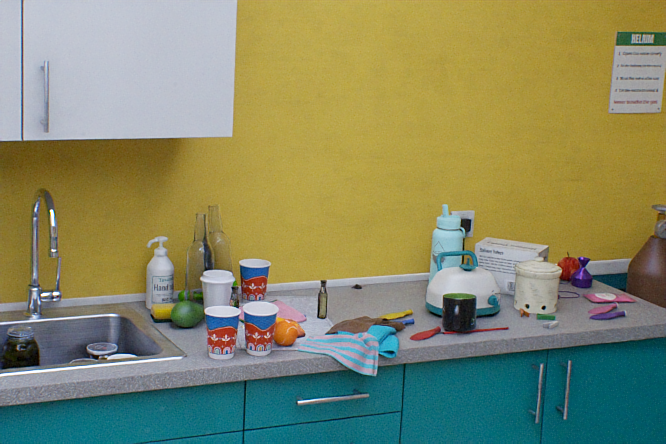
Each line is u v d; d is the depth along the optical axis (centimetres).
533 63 425.2
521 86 425.0
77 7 325.4
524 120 428.1
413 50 405.6
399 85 405.9
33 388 309.7
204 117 345.3
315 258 405.6
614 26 435.7
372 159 407.1
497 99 422.1
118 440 325.9
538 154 433.1
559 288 421.6
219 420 336.7
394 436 360.6
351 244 410.0
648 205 456.9
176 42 338.0
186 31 338.5
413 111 409.9
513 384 374.3
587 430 389.2
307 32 389.3
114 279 379.1
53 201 343.7
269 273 399.9
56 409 317.4
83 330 365.0
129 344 364.4
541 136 432.2
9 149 358.8
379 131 406.2
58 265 363.2
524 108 427.2
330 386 348.8
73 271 373.4
